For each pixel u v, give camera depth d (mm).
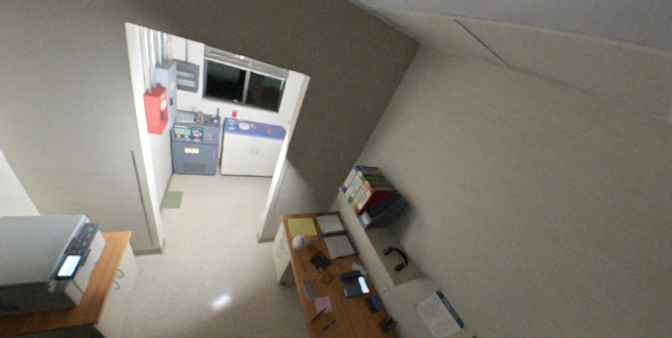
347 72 1442
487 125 1088
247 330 1738
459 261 1163
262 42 1138
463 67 1219
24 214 1155
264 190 3213
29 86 877
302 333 1870
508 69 1014
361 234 1957
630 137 664
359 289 1621
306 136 1681
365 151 1996
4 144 970
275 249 2228
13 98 878
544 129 881
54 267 875
